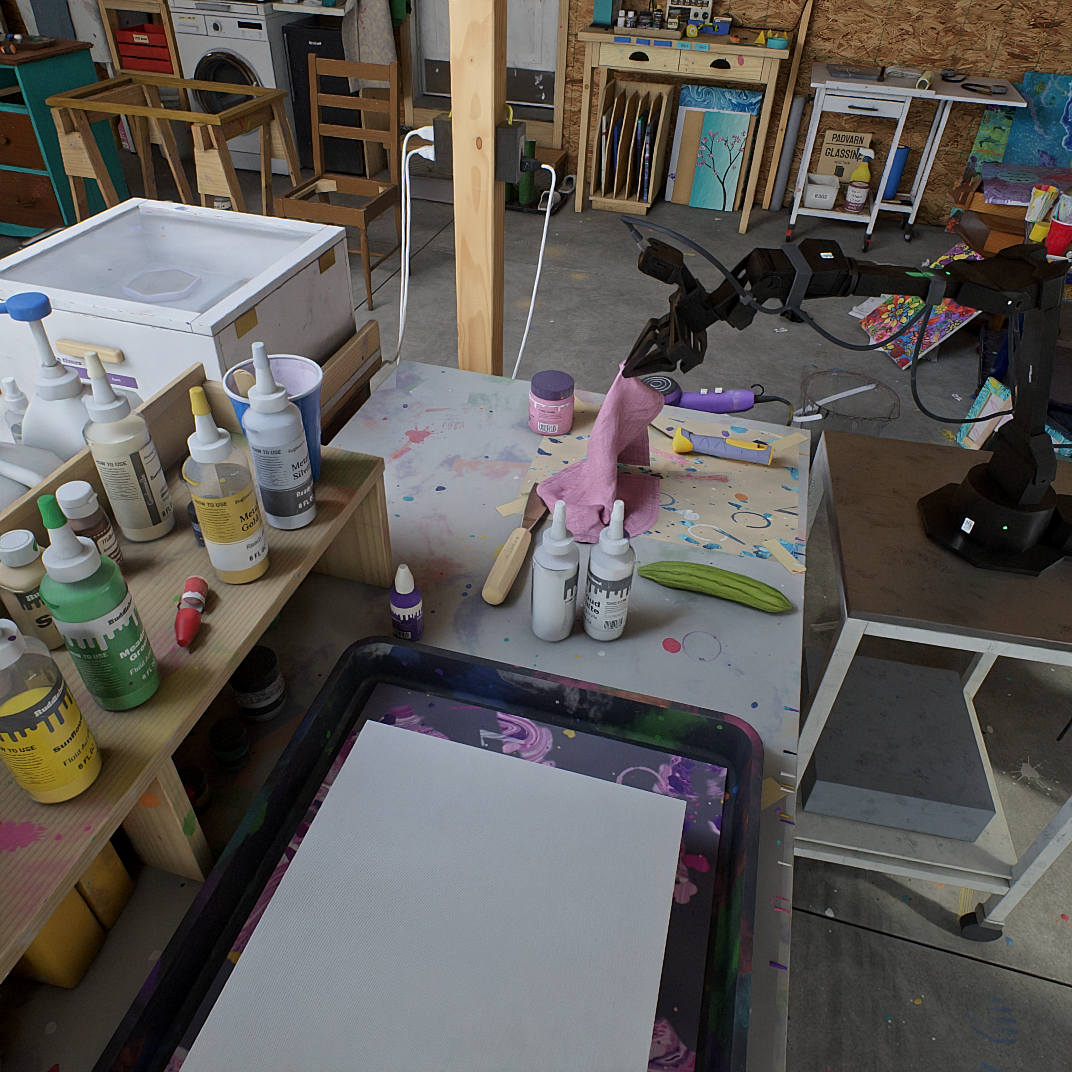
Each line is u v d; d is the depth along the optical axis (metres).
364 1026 0.573
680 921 0.712
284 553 0.787
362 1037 0.567
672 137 4.865
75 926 0.642
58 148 3.619
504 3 1.560
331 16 4.877
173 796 0.648
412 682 0.906
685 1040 0.640
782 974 0.687
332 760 0.828
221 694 0.891
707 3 4.313
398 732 0.764
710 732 0.837
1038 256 0.997
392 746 0.752
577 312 3.682
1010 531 1.185
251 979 0.593
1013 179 3.450
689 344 0.955
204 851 0.713
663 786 0.815
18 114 3.478
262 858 0.740
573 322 3.601
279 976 0.596
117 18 4.815
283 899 0.639
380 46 4.575
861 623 1.123
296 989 0.589
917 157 4.583
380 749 0.749
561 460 1.260
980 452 1.428
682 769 0.832
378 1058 0.558
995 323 3.406
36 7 4.805
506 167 1.696
